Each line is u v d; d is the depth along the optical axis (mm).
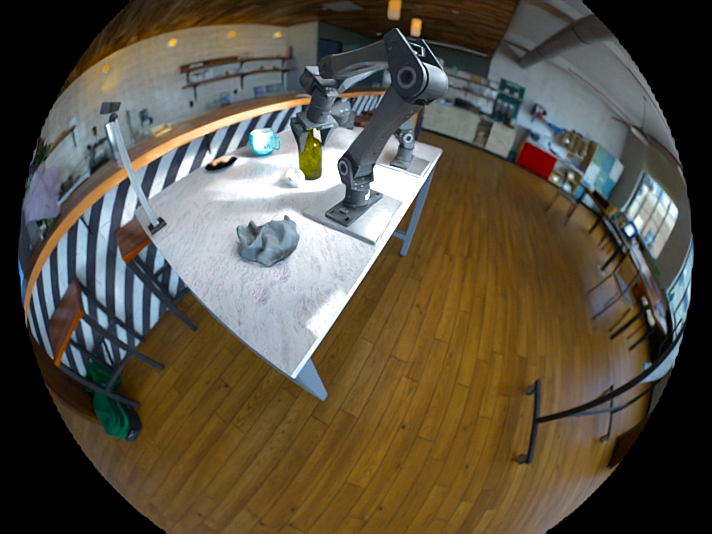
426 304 1429
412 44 232
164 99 1855
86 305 510
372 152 428
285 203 580
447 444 788
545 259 1888
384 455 763
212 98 2636
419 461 731
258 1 1272
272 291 381
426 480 646
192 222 500
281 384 991
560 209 3012
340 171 494
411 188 698
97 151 1131
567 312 1386
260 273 407
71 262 396
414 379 1067
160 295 800
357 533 408
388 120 333
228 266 410
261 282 392
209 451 629
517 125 4026
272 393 948
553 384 943
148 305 991
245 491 516
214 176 692
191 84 1965
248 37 2371
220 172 715
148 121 1761
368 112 2548
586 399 760
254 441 742
